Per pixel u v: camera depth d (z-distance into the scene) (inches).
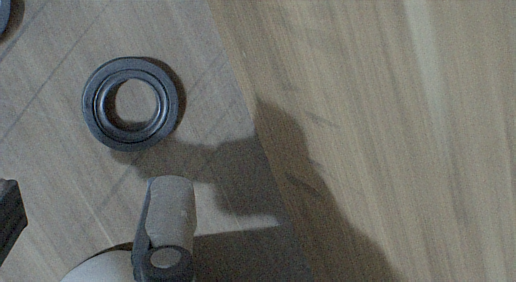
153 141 8.83
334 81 6.06
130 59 8.24
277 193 10.55
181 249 5.02
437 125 4.70
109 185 8.95
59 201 8.63
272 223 10.70
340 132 6.60
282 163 9.42
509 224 4.46
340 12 5.19
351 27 5.16
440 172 5.03
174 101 8.77
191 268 4.90
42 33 7.74
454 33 3.91
